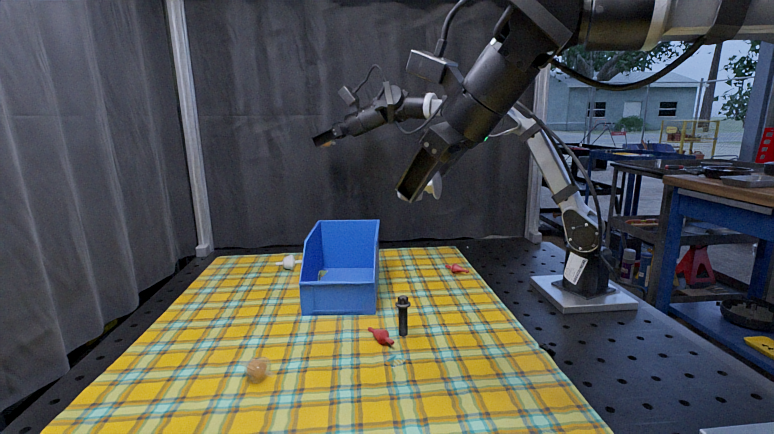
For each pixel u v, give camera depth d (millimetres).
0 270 516
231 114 1091
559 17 350
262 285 910
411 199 456
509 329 714
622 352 643
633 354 637
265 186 1160
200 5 1034
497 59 388
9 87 554
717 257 3296
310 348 660
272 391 558
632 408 520
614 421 498
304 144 1152
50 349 579
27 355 552
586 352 644
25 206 546
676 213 1897
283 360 629
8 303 527
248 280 938
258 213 1164
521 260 1055
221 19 1038
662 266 1995
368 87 1130
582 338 684
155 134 969
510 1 343
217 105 1092
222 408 523
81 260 671
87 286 683
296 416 509
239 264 1043
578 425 492
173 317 768
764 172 1894
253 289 888
